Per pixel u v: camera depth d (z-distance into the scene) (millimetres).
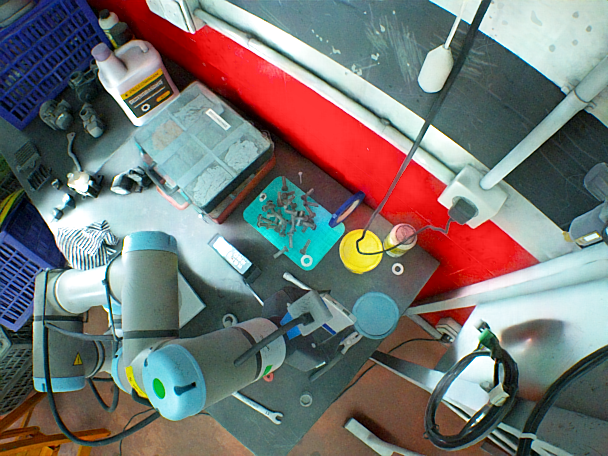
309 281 840
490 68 339
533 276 535
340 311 504
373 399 1534
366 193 857
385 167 689
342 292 833
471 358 464
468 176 487
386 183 740
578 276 430
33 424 1423
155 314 312
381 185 765
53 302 375
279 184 913
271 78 714
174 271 347
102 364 458
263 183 916
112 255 850
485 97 377
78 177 844
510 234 553
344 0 402
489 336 453
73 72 1006
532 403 315
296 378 771
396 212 820
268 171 917
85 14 897
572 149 335
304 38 525
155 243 333
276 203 897
